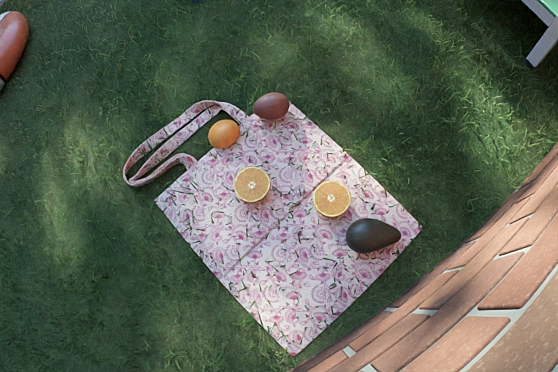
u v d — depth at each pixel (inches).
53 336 22.87
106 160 28.30
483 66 31.48
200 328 23.69
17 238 25.83
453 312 11.92
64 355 22.35
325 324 23.59
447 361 8.17
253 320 23.92
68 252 25.49
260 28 32.70
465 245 23.45
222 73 30.99
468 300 11.86
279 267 24.72
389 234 23.68
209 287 24.72
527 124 29.15
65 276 24.77
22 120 30.51
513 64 30.67
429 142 28.37
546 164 24.09
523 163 27.70
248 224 25.79
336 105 28.98
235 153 27.69
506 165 27.64
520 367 5.14
